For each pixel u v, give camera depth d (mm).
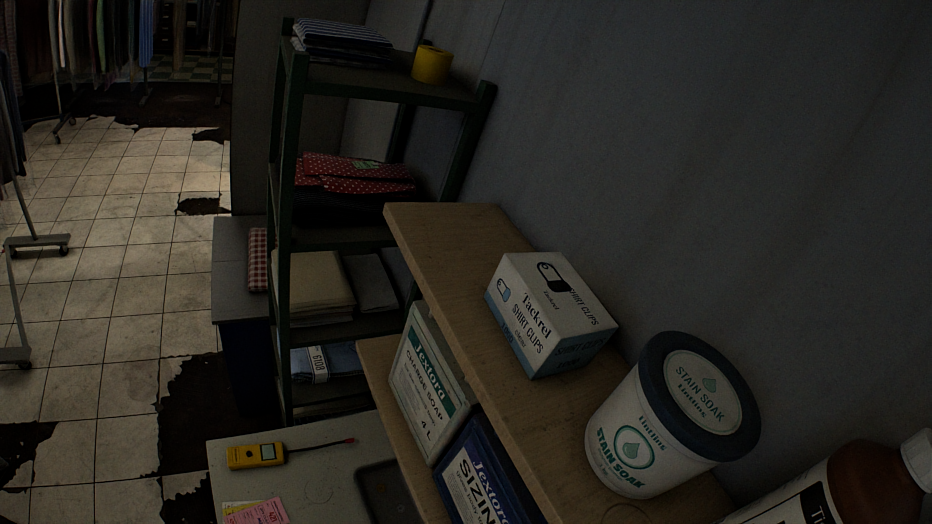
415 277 506
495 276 467
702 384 301
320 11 1250
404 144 1051
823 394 276
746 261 348
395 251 1143
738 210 353
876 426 229
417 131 978
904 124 209
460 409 503
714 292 380
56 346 1421
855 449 176
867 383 242
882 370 231
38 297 1543
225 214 2708
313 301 922
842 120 255
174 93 3983
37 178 2153
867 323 246
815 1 252
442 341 557
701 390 295
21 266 1605
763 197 329
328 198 770
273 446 874
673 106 405
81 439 1189
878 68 219
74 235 1970
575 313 404
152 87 3942
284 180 610
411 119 1007
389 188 839
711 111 367
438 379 553
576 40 518
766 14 296
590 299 433
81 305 1662
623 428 305
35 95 2961
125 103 3459
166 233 2338
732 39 333
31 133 2488
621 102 467
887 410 223
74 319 1583
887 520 131
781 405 312
